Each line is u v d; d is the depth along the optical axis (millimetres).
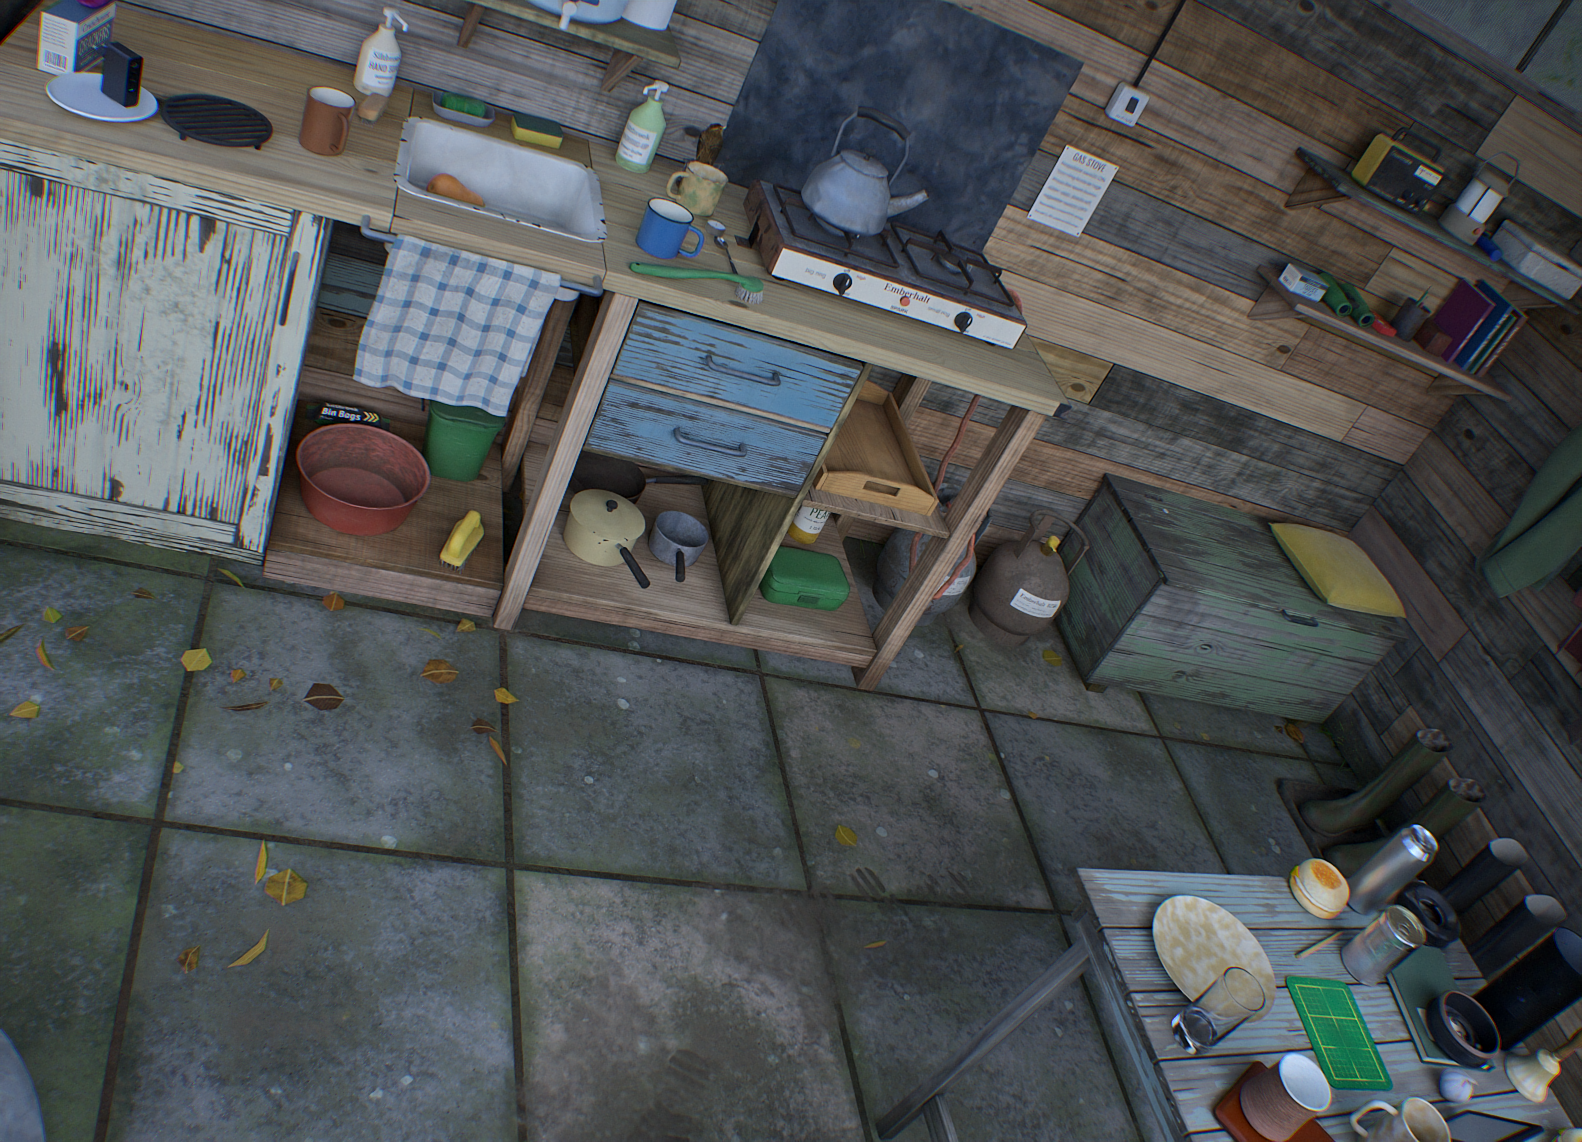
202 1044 1697
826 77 2471
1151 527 3215
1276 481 3513
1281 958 1710
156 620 2231
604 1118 1873
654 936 2178
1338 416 3380
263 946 1850
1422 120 2766
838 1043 2160
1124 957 1586
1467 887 2925
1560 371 3097
